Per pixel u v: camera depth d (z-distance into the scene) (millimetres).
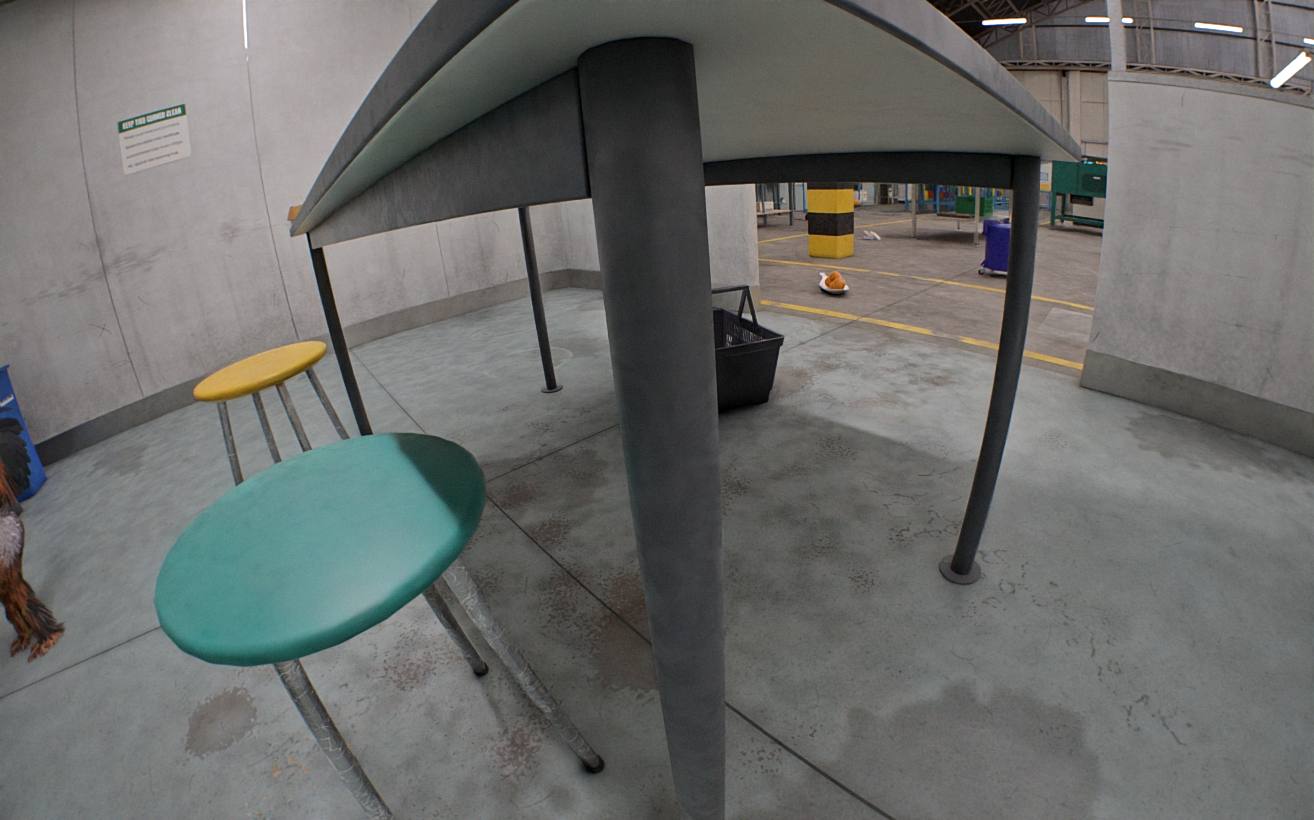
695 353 177
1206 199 948
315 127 2347
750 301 1594
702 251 167
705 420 189
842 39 135
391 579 306
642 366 176
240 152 2100
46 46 1054
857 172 735
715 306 2793
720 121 344
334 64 2279
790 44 143
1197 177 947
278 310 2525
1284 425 902
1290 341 839
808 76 193
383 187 392
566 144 174
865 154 712
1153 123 994
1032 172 531
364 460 465
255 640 248
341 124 2444
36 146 1230
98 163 1538
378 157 275
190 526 366
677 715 266
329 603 283
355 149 240
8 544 574
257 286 2401
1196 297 1073
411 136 233
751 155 795
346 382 1347
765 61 167
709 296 176
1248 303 932
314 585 297
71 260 1575
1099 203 8407
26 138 1168
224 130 1993
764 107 283
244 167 2145
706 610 228
